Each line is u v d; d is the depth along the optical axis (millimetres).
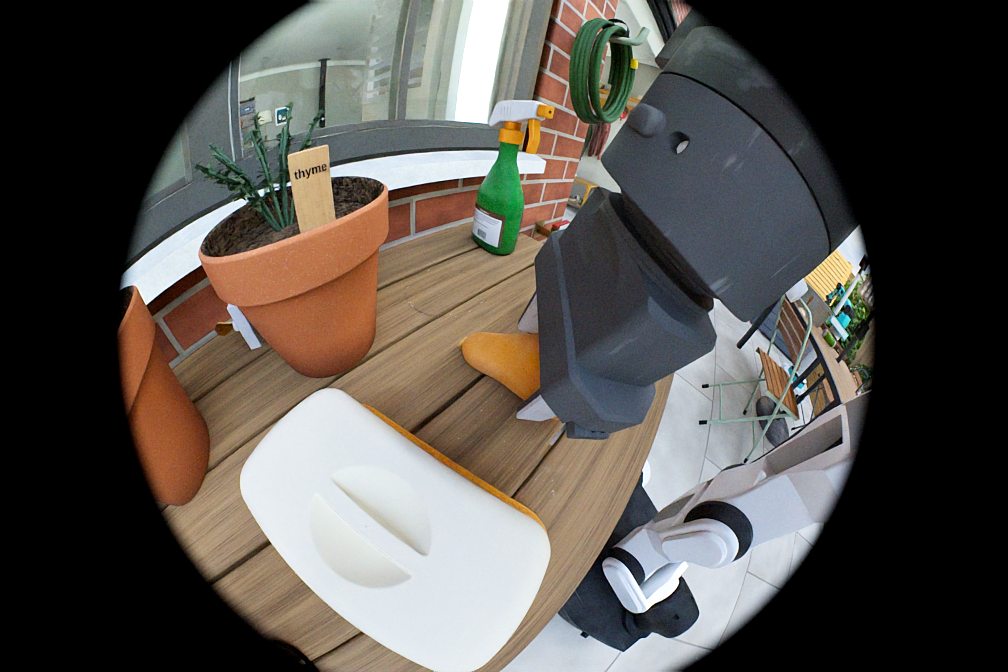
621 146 61
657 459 971
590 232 106
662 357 82
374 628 50
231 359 178
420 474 104
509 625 62
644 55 1522
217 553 63
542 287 137
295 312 127
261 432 146
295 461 92
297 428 104
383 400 194
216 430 128
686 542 258
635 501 684
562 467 178
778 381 812
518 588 74
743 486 231
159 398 64
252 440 138
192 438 93
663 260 74
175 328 160
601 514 153
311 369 178
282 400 170
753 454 988
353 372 206
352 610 53
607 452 190
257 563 77
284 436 98
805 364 1400
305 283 113
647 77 1764
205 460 103
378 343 232
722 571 536
